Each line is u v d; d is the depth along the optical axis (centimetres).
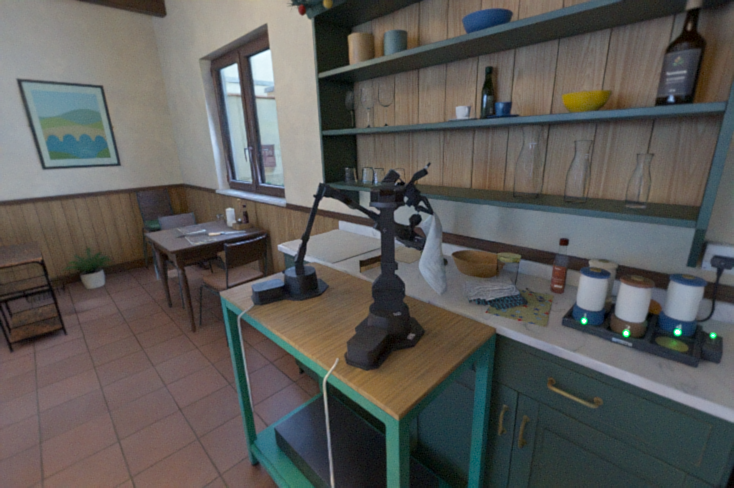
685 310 92.3
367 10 163.7
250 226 314.8
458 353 93.5
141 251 441.1
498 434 114.2
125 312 320.7
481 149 150.2
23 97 341.1
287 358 244.0
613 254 124.8
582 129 121.8
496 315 112.6
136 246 436.1
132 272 424.4
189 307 274.4
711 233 105.1
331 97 186.7
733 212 100.8
